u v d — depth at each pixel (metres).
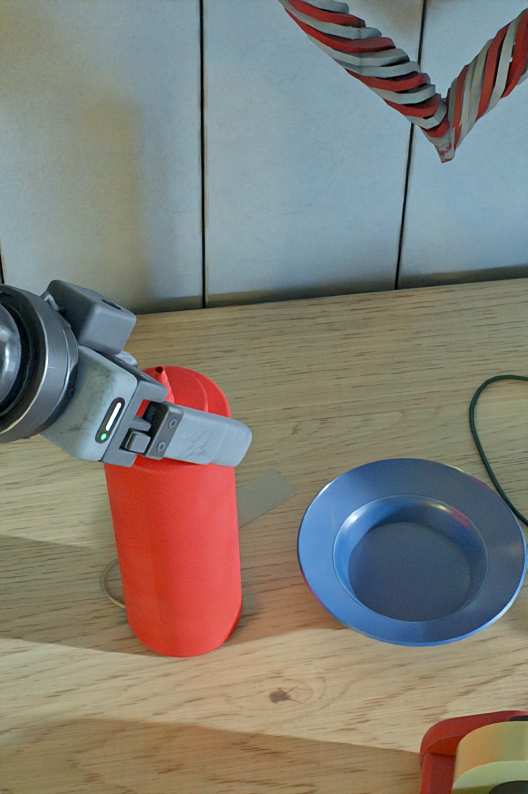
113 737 0.911
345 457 1.016
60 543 0.979
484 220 1.076
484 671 0.937
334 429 1.028
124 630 0.947
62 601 0.957
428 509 0.981
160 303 1.089
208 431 0.780
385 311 1.081
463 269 1.104
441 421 1.032
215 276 1.079
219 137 1.001
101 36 0.940
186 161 1.010
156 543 0.855
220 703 0.923
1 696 0.923
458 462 1.016
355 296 1.087
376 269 1.094
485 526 0.967
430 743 0.881
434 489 0.980
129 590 0.908
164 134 0.994
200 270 1.074
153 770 0.900
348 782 0.898
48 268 1.055
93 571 0.969
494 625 0.953
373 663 0.938
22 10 0.921
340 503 0.972
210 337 1.066
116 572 0.969
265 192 1.035
